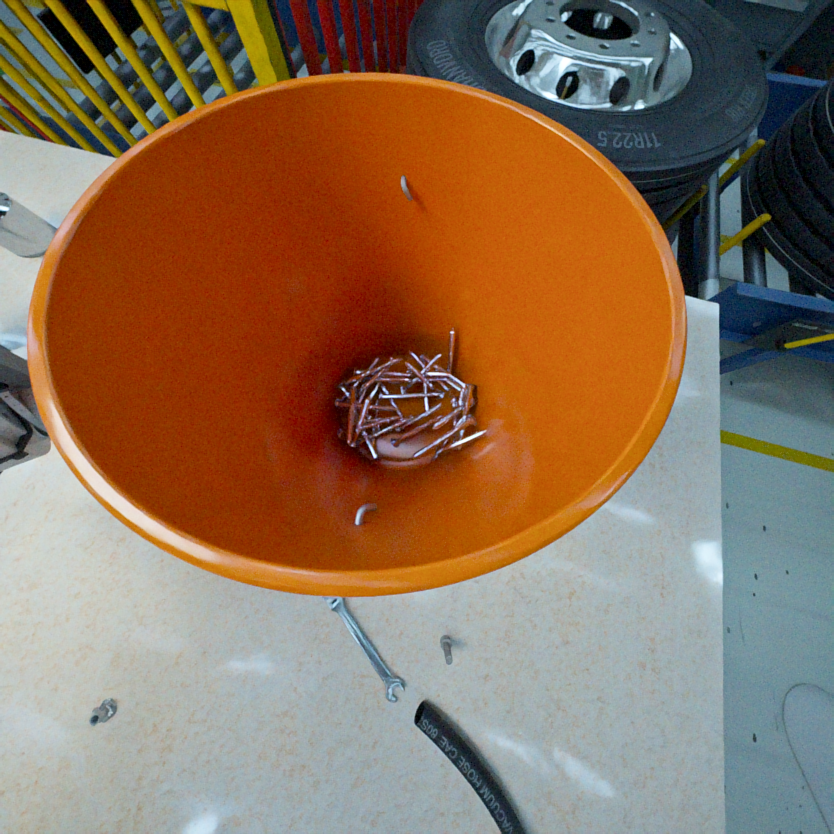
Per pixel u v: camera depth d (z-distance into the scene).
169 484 0.092
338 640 0.297
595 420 0.114
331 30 0.632
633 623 0.311
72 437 0.081
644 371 0.104
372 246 0.220
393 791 0.265
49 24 0.861
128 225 0.119
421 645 0.299
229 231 0.158
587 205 0.134
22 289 0.403
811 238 0.759
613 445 0.093
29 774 0.259
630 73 0.650
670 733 0.285
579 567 0.326
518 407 0.207
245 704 0.279
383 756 0.272
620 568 0.327
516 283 0.198
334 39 0.645
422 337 0.340
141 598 0.302
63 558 0.310
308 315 0.246
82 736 0.268
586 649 0.303
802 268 0.798
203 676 0.284
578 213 0.140
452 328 0.286
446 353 0.346
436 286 0.255
